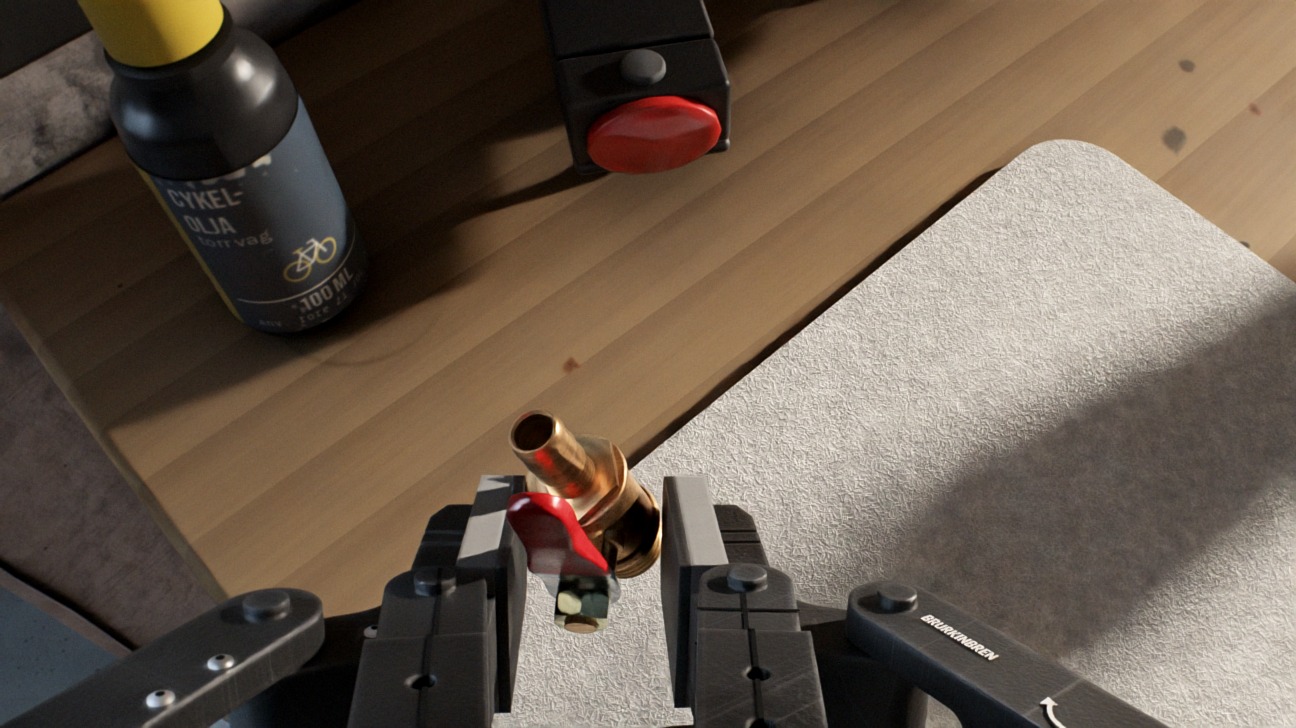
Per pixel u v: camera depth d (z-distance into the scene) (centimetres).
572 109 24.0
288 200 21.1
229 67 18.9
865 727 12.9
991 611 22.2
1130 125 30.3
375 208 27.0
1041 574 22.7
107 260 25.7
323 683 11.5
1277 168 29.9
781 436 24.0
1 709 99.1
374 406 24.1
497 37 30.5
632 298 26.1
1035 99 30.6
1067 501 23.6
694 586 13.9
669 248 26.9
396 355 24.8
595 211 27.4
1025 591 22.5
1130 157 29.7
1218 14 33.3
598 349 25.3
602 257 26.7
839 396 24.6
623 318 25.8
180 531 22.3
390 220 26.8
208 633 11.0
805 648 10.8
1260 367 25.8
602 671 21.0
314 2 30.8
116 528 38.9
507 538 14.2
